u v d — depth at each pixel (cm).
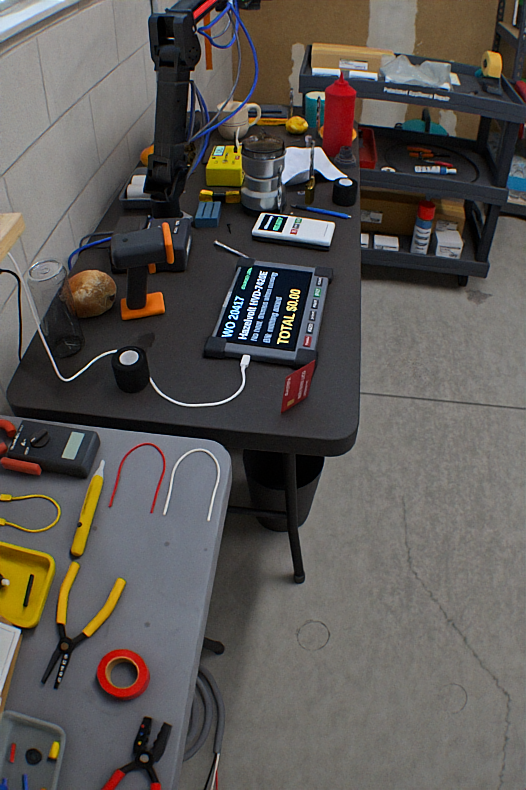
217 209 121.9
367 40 248.1
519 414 183.5
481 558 149.9
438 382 192.8
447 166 200.9
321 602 143.0
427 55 248.8
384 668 130.6
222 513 78.0
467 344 205.1
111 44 118.3
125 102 136.0
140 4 129.6
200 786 110.5
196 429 87.0
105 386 91.6
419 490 165.1
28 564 70.6
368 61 177.8
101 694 59.9
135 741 55.4
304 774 112.8
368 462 171.7
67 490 78.8
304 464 156.7
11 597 67.3
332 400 89.9
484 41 236.1
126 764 53.7
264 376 93.1
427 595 143.4
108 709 58.7
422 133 213.1
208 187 133.3
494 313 217.0
